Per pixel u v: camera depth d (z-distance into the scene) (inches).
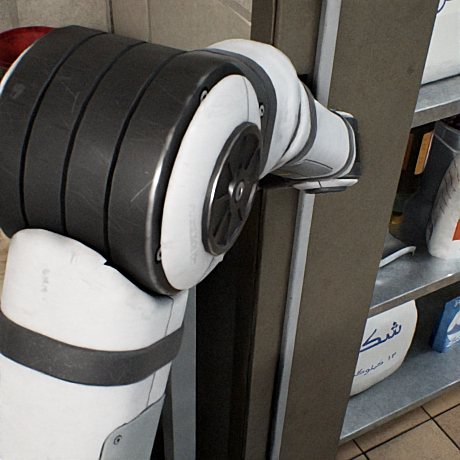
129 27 42.39
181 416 43.17
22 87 10.90
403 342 61.94
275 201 33.21
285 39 27.91
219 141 10.80
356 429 60.84
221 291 41.63
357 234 37.96
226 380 45.49
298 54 28.68
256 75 14.69
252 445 45.98
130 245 10.65
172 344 12.86
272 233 34.47
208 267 12.17
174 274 11.21
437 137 54.06
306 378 44.32
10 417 11.79
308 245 36.43
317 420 48.40
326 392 46.68
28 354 11.42
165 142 10.16
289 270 36.89
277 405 43.78
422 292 52.21
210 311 44.33
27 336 11.40
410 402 63.15
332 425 49.98
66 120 10.60
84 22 43.97
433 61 41.10
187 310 37.54
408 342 63.08
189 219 10.70
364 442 64.46
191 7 34.15
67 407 11.50
